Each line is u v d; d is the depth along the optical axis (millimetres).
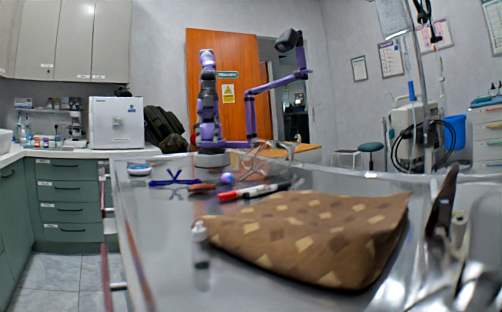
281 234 272
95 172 1657
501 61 1393
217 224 333
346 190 482
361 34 3182
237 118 2777
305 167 759
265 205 431
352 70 3292
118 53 2191
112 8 2265
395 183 436
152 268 258
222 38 2942
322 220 325
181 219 436
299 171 724
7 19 1701
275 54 5115
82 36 2095
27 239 1166
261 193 547
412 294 119
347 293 162
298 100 7016
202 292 207
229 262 273
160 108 2276
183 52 2837
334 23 3661
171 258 287
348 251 192
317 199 414
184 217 446
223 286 218
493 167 1099
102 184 719
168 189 643
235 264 267
